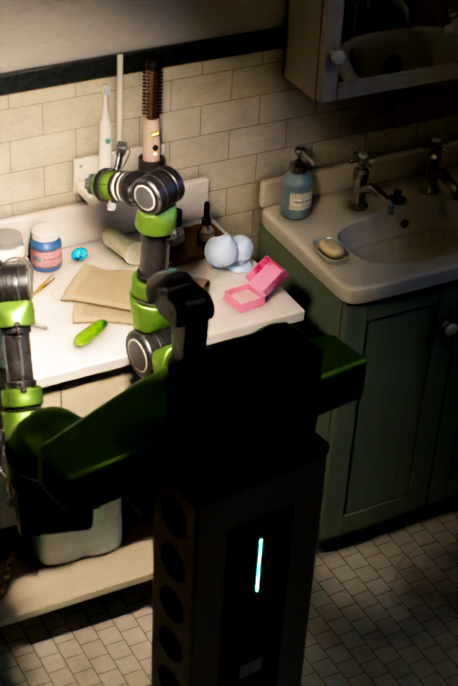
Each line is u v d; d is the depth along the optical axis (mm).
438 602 3593
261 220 3520
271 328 2177
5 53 2965
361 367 2346
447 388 3540
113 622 3492
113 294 3095
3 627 3460
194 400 2052
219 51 3190
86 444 2137
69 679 3334
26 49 2983
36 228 3151
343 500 3584
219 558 2211
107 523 3386
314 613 3546
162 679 2422
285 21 3248
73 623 3483
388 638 3485
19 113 3047
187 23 3131
